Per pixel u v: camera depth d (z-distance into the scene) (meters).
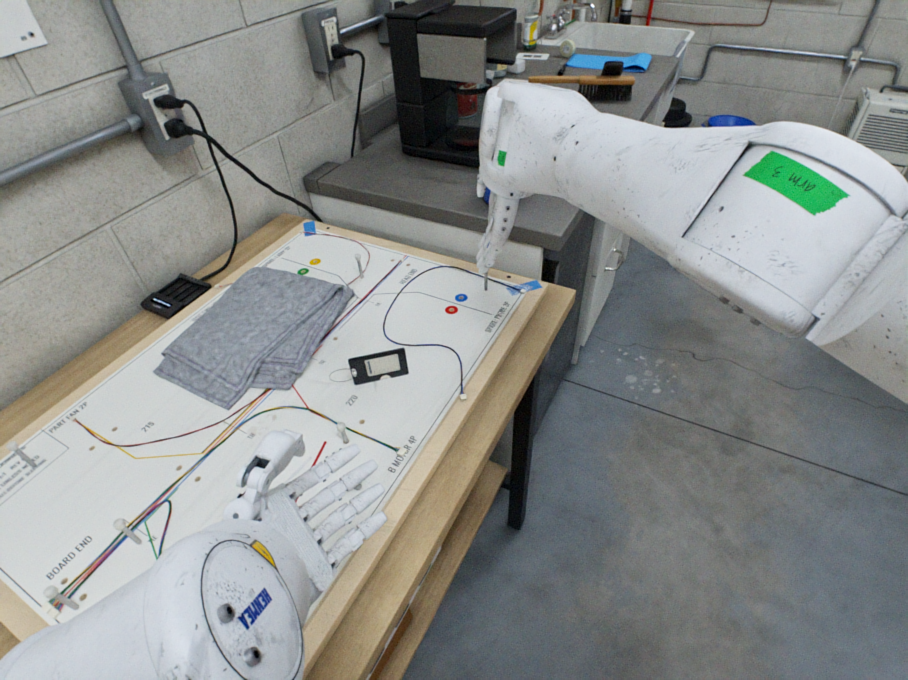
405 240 1.151
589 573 1.350
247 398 0.708
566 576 1.347
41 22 0.652
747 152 0.271
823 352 1.901
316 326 0.764
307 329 0.764
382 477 0.607
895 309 0.194
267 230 1.079
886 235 0.243
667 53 2.288
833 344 0.229
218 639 0.164
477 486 1.285
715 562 1.353
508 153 0.487
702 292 2.194
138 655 0.158
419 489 0.597
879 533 1.383
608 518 1.461
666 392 1.795
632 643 1.221
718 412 1.720
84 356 0.813
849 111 2.782
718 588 1.303
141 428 0.677
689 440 1.643
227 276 0.960
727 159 0.274
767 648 1.195
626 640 1.226
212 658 0.159
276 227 1.087
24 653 0.180
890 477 1.506
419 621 1.057
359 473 0.422
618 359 1.924
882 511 1.429
